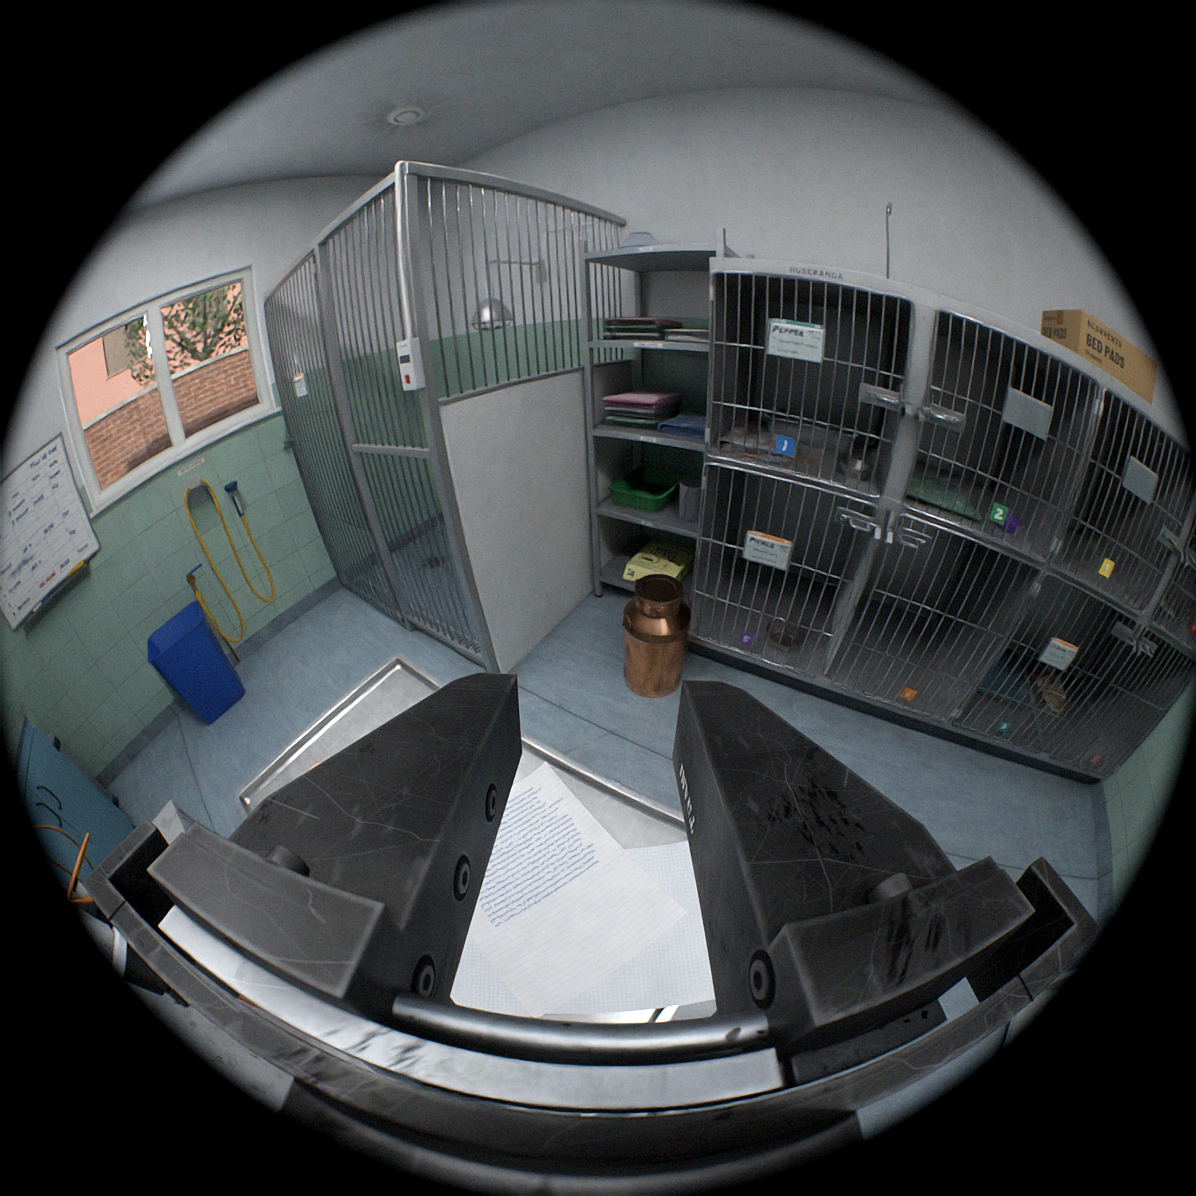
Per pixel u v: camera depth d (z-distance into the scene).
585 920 0.359
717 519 1.556
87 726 0.809
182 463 1.217
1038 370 0.646
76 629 0.773
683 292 1.515
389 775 0.059
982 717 1.111
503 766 0.085
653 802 0.467
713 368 1.052
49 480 0.500
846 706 1.482
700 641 1.665
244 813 0.400
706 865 0.060
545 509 1.655
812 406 1.499
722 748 0.071
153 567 1.195
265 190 0.831
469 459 1.222
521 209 1.560
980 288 0.753
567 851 0.433
